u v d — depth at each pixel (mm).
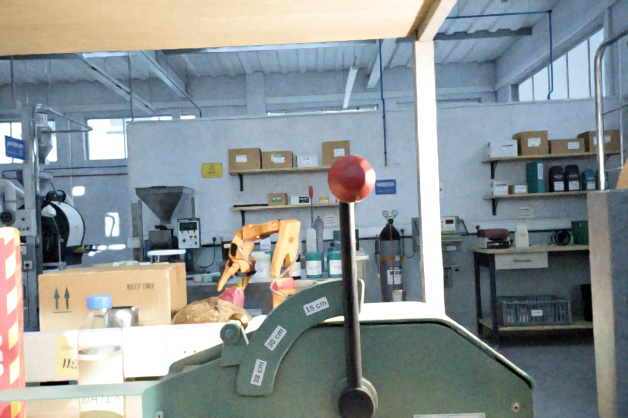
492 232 5334
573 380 4201
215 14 987
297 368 621
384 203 5801
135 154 5838
